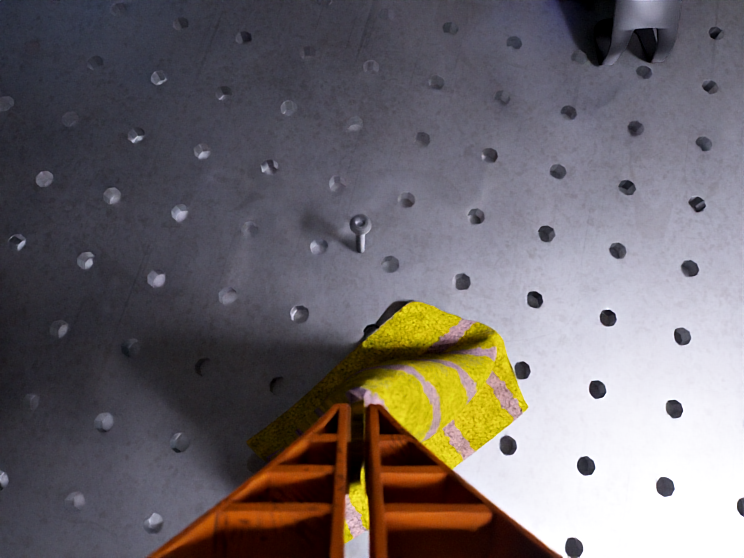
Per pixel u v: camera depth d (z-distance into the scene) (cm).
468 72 44.7
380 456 15.1
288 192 41.8
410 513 12.9
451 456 36.9
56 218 41.0
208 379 38.3
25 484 36.4
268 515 12.9
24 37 44.8
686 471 37.3
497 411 37.1
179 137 42.8
